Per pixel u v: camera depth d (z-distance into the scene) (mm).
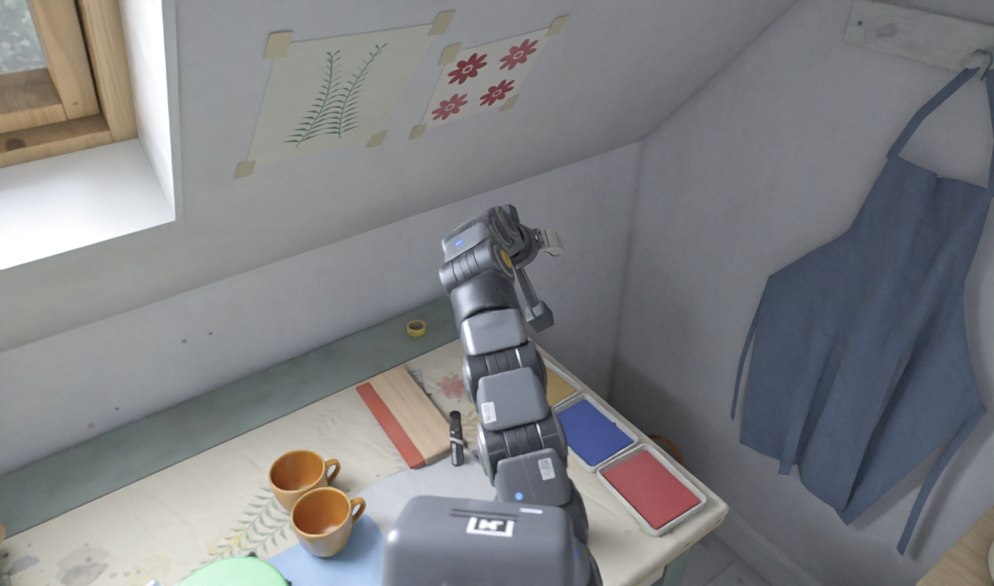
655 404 2160
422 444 1218
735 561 2037
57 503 1152
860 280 1392
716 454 2005
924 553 1544
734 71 1516
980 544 1198
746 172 1582
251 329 1381
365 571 1043
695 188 1723
